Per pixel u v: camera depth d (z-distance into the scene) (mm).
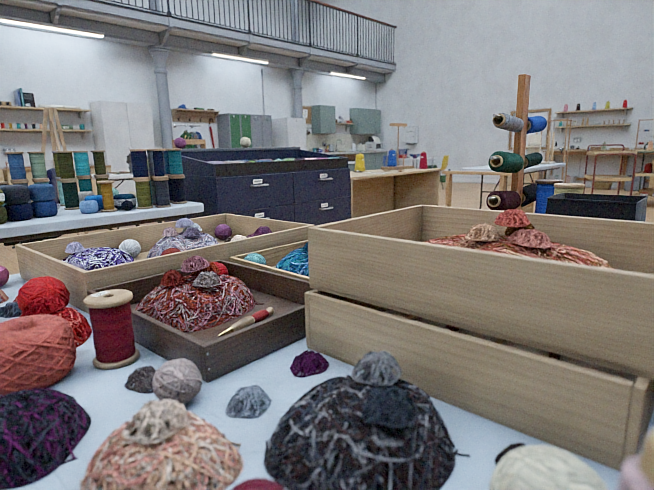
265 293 885
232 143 9669
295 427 401
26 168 6738
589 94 10045
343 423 383
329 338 613
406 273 532
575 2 9923
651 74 9245
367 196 4488
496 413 462
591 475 298
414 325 513
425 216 844
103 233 1180
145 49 8484
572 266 407
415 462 368
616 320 391
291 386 546
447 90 12275
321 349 628
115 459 373
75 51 7620
